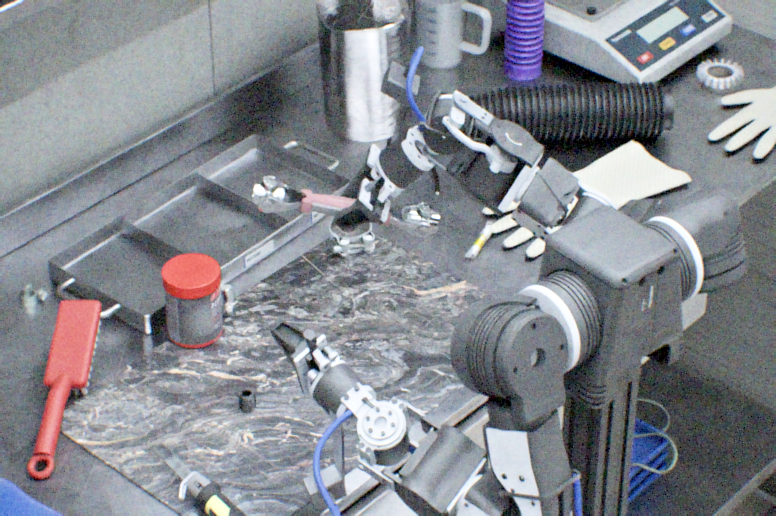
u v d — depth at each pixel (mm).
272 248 2694
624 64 3017
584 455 2256
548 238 2128
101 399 2440
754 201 3429
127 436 2383
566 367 2094
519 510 2106
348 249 2683
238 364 2496
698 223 2182
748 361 3602
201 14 2896
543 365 2048
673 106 2897
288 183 2837
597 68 3059
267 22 3018
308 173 2852
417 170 2451
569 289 2088
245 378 2473
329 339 2538
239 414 2416
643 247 2105
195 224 2753
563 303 2071
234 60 2992
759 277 3496
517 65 3072
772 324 3521
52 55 2695
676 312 2157
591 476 2260
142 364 2497
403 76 2406
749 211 3447
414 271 2660
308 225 2744
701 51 3123
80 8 2702
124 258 2686
